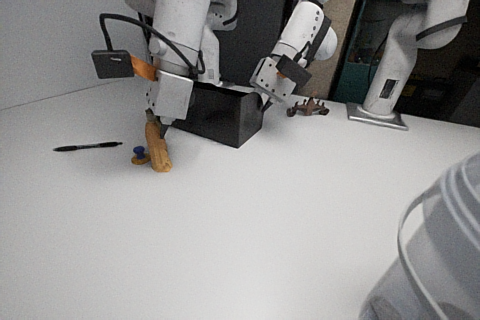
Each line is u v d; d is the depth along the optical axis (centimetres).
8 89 61.6
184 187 36.4
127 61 26.8
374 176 42.0
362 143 54.2
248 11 109.5
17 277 22.3
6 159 40.4
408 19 52.9
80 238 26.9
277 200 34.9
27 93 66.2
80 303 20.7
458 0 43.4
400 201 36.1
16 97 63.9
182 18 27.2
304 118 66.8
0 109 61.2
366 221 31.9
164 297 21.7
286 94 49.7
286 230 29.8
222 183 37.8
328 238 29.0
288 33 44.7
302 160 45.7
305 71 40.2
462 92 215.8
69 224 28.6
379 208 34.4
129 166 40.6
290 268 25.1
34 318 19.4
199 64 83.7
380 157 48.6
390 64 59.7
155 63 30.5
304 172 42.0
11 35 59.0
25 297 20.8
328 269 25.2
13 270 22.9
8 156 41.3
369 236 29.5
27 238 26.3
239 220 30.9
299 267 25.2
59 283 22.1
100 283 22.4
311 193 36.7
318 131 59.0
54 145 45.7
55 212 30.2
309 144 52.1
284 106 75.7
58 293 21.3
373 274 24.8
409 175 43.0
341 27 99.6
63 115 59.7
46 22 65.7
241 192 36.1
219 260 25.5
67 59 74.2
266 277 24.0
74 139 48.4
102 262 24.4
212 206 33.0
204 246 27.0
